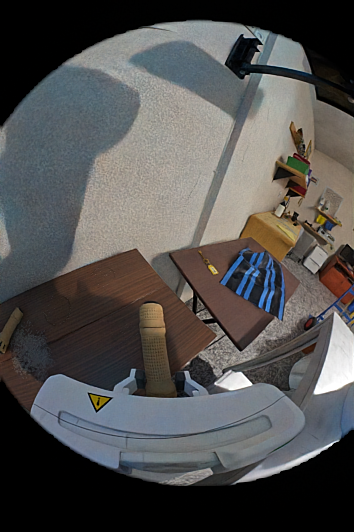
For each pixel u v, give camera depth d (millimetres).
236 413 56
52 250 235
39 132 70
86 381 132
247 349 990
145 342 121
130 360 203
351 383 88
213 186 545
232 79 217
